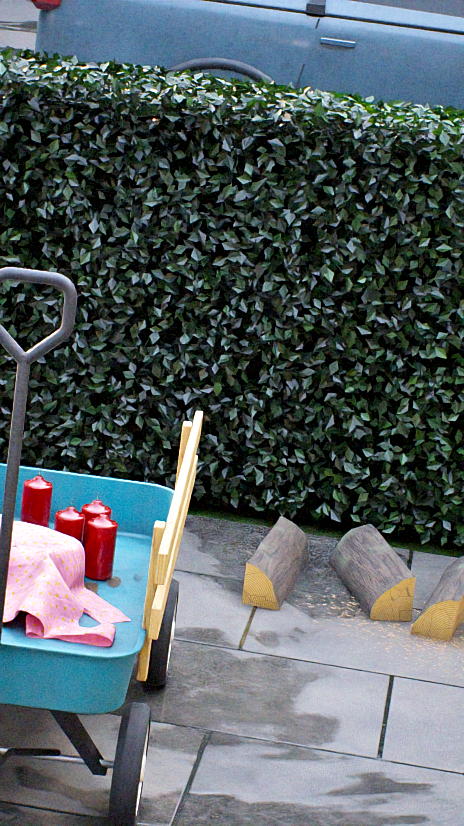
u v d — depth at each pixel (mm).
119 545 3713
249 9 8599
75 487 3770
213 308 4715
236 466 4800
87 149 4661
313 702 3722
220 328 4654
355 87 8595
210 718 3592
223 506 4829
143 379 4717
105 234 4663
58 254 4707
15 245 4745
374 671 3912
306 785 3370
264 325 4647
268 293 4641
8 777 3260
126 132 4608
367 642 4060
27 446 4804
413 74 8550
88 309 4734
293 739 3548
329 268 4596
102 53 8730
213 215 4661
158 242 4626
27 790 3223
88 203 4645
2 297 4737
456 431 4706
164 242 4694
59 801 3199
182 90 4605
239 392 4737
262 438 4757
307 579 4389
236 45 8626
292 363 4721
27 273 2749
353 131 4555
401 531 4783
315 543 4642
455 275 4584
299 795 3330
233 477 4765
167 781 3318
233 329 4663
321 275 4589
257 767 3416
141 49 8693
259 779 3371
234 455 4764
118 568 3589
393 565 4264
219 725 3567
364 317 4671
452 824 3295
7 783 3238
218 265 4673
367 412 4706
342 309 4613
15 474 2808
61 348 4731
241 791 3317
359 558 4372
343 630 4110
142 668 3050
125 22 8681
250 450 4752
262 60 8624
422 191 4541
